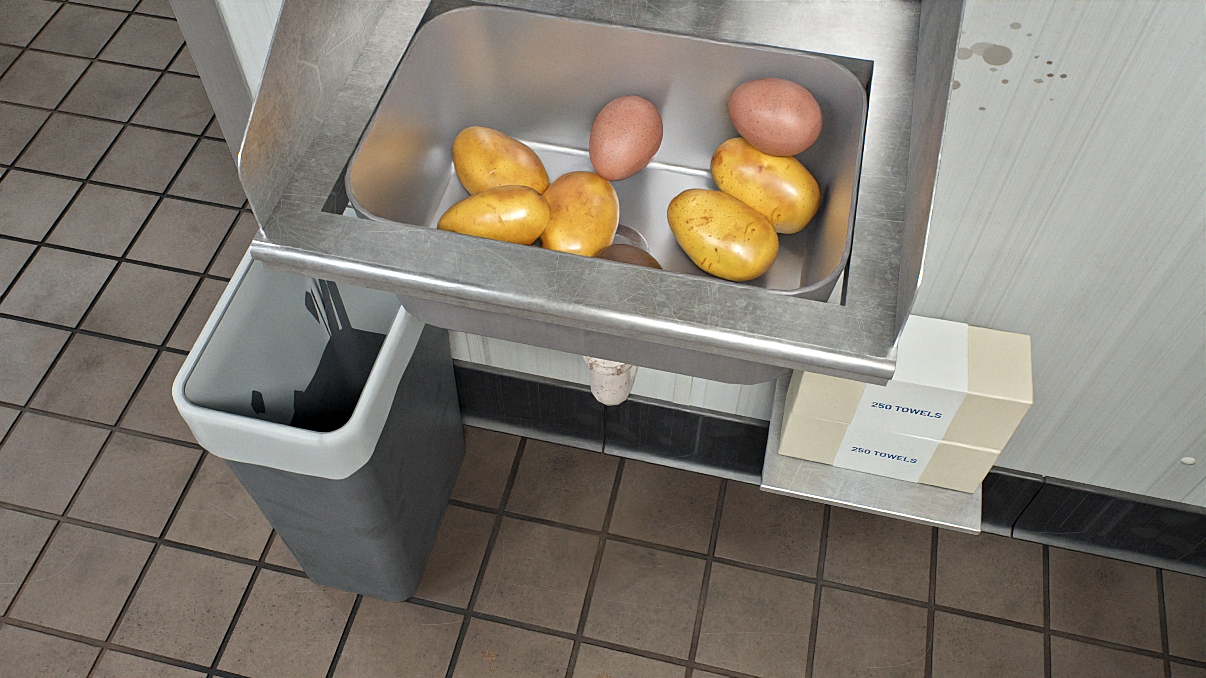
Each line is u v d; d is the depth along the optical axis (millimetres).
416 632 1415
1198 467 1302
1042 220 1030
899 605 1437
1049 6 842
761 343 645
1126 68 871
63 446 1586
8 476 1556
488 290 669
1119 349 1158
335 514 1199
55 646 1405
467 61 873
